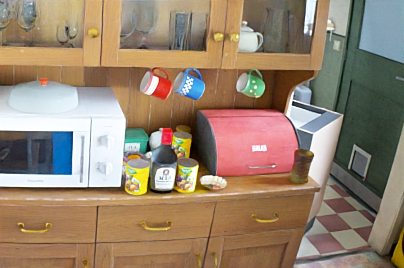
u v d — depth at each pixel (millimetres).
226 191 1425
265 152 1538
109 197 1383
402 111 2449
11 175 1388
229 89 1785
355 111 2976
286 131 1585
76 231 1411
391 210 2140
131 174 1393
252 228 1470
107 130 1372
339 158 3142
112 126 1369
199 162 1650
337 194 2937
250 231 1473
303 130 2130
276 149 1544
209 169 1564
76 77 1721
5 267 1436
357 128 2940
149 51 1406
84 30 1373
